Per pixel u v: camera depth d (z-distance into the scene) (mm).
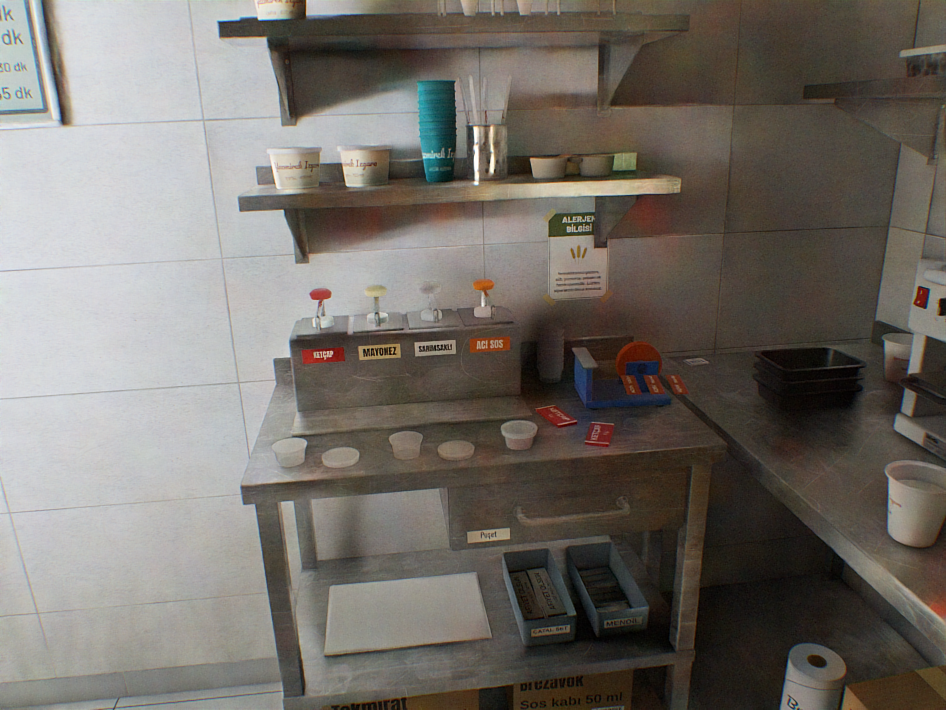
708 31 1582
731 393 1538
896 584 905
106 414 1676
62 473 1707
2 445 1666
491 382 1519
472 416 1430
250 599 1883
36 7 1376
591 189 1387
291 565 1867
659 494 1353
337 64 1505
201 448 1734
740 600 1948
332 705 1403
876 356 1740
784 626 1840
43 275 1559
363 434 1391
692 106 1631
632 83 1596
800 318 1836
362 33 1247
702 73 1609
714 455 1310
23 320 1583
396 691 1412
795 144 1689
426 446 1332
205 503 1780
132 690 1922
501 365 1510
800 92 1651
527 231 1671
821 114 1674
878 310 1848
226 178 1547
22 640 1835
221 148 1527
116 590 1824
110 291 1589
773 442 1302
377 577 1757
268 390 1710
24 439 1669
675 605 1465
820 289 1817
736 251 1755
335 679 1432
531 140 1607
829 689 1409
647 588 1683
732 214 1723
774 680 1663
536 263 1698
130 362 1645
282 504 1809
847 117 1685
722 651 1763
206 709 1885
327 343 1446
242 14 1451
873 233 1788
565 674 1454
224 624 1897
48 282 1565
